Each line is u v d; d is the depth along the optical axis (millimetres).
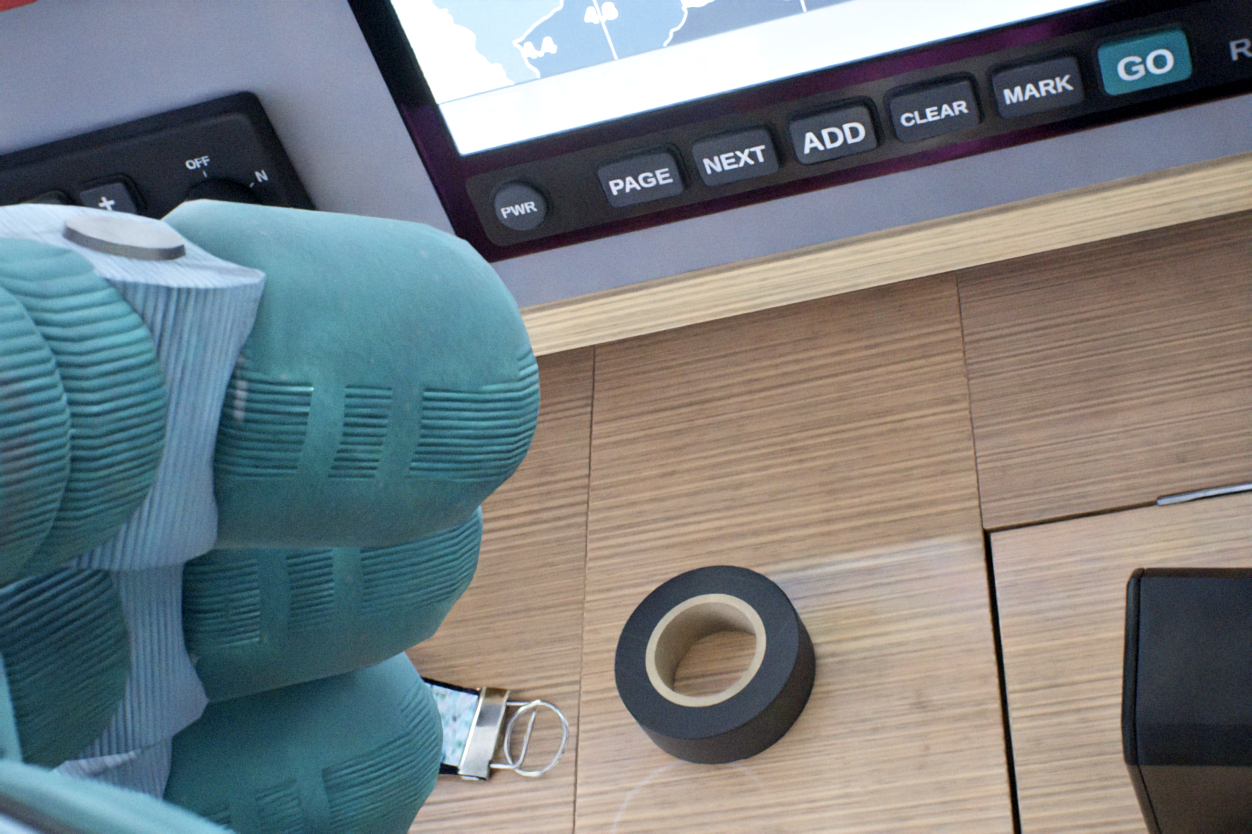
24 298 71
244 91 608
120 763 108
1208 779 486
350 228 88
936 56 559
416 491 87
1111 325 642
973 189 600
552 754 621
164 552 80
